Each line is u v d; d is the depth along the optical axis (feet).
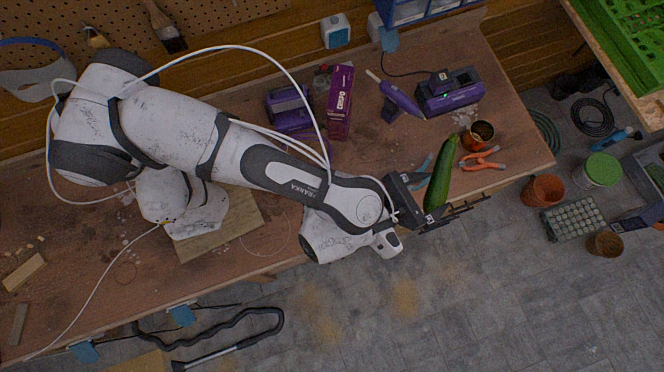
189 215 3.518
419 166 4.032
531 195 6.405
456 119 4.186
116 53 1.761
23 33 2.547
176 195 2.708
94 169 1.656
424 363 6.156
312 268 6.631
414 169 4.023
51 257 3.811
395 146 4.104
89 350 3.750
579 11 4.281
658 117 3.932
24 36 2.458
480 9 4.257
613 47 4.061
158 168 1.794
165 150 1.644
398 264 6.628
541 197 6.702
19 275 3.705
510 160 4.035
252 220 3.856
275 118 4.002
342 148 4.107
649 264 6.557
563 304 6.388
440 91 3.918
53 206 3.967
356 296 6.481
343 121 3.641
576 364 6.116
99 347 6.307
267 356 6.225
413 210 2.314
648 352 6.151
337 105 3.477
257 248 3.803
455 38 4.498
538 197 6.263
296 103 3.681
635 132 7.288
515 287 6.482
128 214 3.929
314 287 6.537
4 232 3.894
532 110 7.414
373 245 2.483
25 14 2.430
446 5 3.157
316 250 2.176
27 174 4.078
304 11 3.383
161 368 6.192
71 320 3.630
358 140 4.131
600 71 7.292
